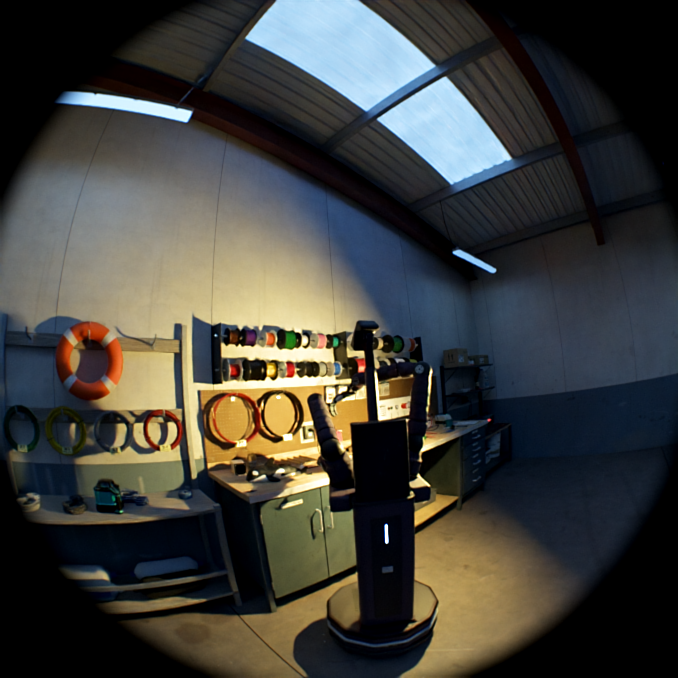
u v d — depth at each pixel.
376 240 3.794
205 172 2.438
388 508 1.187
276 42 1.930
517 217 4.071
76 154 1.625
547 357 4.226
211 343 2.303
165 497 1.717
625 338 3.234
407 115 2.736
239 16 1.611
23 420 1.236
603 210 3.227
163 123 2.172
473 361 4.508
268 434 2.467
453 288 4.890
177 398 2.065
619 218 3.210
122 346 1.829
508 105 2.325
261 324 2.622
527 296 4.521
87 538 1.346
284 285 2.832
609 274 3.433
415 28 1.711
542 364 4.284
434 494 2.980
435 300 4.448
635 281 3.092
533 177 3.214
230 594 1.500
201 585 1.463
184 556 1.697
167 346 2.052
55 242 1.546
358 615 1.186
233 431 2.280
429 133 2.934
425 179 3.679
